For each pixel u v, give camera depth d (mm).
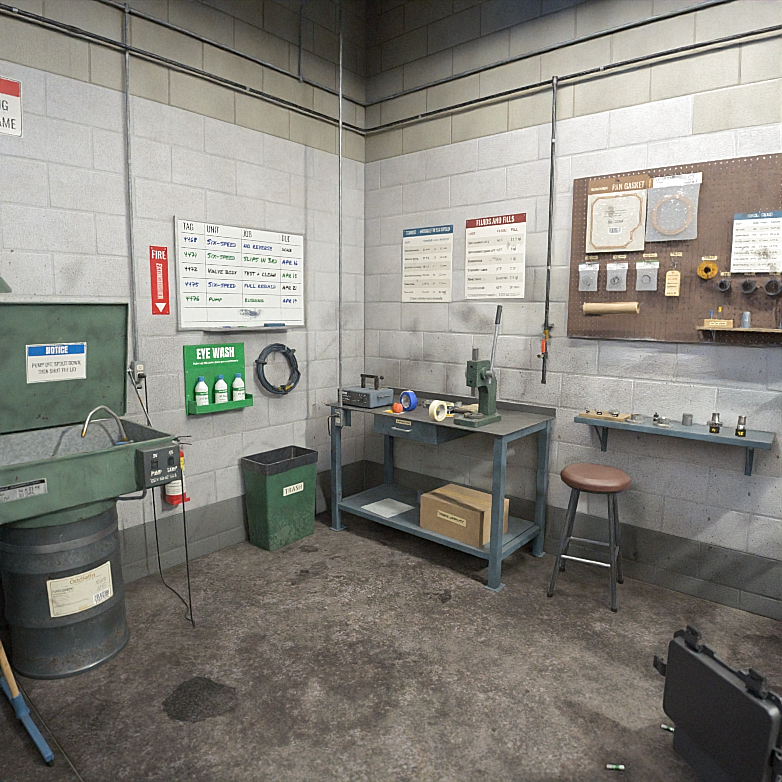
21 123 2250
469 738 1815
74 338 2366
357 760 1717
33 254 2354
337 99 3635
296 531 3414
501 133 3185
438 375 3675
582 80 2839
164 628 2438
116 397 2590
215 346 3108
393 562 3148
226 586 2838
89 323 2398
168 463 2197
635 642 2359
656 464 2811
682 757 1699
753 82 2341
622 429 2909
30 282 2357
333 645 2344
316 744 1782
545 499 3208
